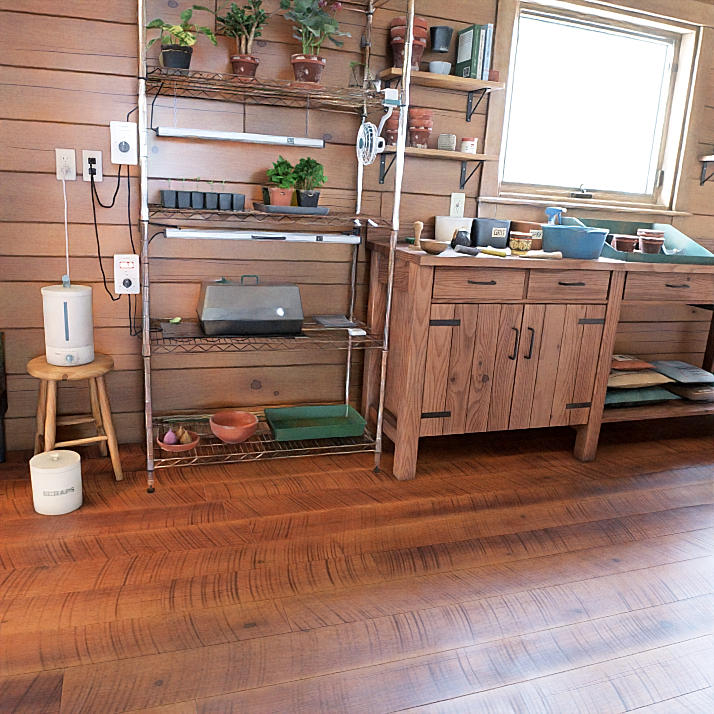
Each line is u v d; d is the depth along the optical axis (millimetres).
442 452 2857
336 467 2635
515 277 2479
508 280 2473
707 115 3285
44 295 2190
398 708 1408
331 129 2670
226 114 2520
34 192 2368
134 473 2460
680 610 1813
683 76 3217
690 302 2816
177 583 1803
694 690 1503
